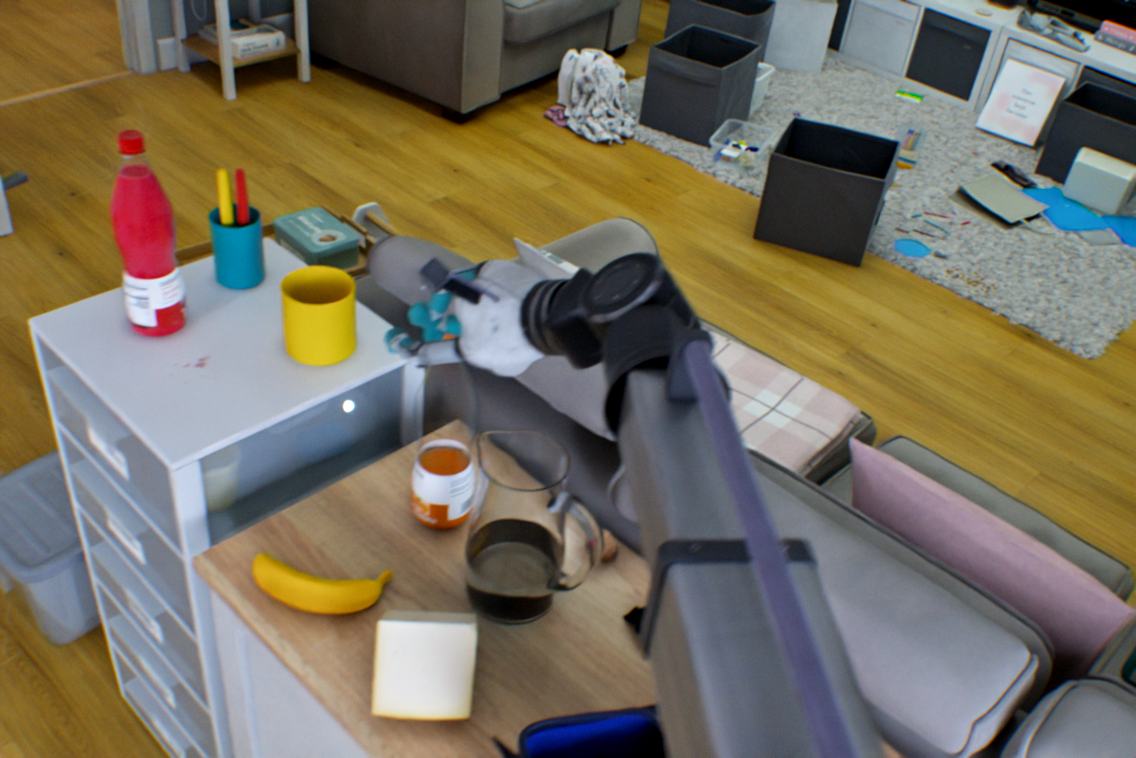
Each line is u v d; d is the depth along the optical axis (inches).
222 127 157.28
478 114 169.96
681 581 20.47
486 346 32.90
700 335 24.54
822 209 139.95
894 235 149.55
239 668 53.16
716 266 139.44
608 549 51.79
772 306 132.94
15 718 77.48
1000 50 183.46
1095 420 120.36
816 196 139.25
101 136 151.42
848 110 184.67
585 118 167.89
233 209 62.54
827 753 16.14
